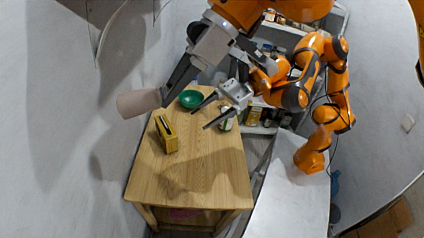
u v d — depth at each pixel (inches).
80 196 11.29
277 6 7.14
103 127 16.02
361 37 32.62
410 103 17.28
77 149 11.45
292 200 25.54
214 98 20.42
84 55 11.24
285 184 28.25
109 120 17.35
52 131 8.43
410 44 14.60
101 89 14.96
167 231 40.03
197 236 39.84
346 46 19.06
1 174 3.66
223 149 28.89
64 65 9.02
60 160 9.19
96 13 11.33
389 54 22.82
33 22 5.07
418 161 13.22
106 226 15.28
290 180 28.97
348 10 33.49
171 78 12.95
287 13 7.03
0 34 2.98
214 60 9.89
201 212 38.83
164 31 39.93
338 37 19.31
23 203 4.84
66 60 9.13
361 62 34.47
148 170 24.00
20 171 5.19
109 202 16.91
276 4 7.01
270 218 23.00
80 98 11.60
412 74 15.84
